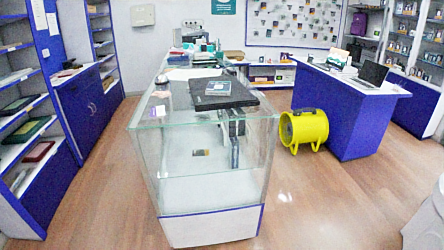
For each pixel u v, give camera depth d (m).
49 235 1.055
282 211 1.390
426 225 0.816
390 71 2.536
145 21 2.754
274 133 0.756
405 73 2.287
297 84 2.537
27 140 1.071
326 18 3.297
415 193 1.402
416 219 0.958
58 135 1.539
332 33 3.459
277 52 3.510
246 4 2.963
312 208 1.397
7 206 0.800
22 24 1.017
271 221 1.317
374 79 1.479
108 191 1.499
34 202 1.028
